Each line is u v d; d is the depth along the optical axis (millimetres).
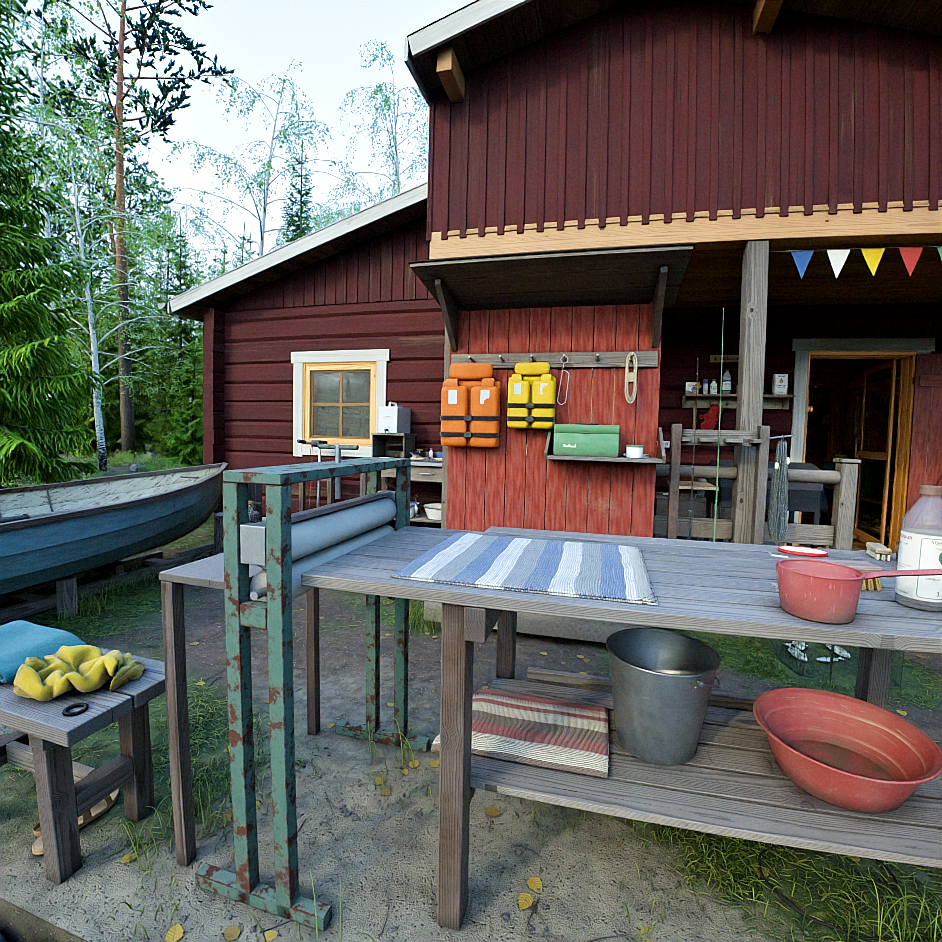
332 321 5211
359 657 2401
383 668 2300
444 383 3122
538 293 2934
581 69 3010
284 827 1046
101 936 984
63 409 5744
